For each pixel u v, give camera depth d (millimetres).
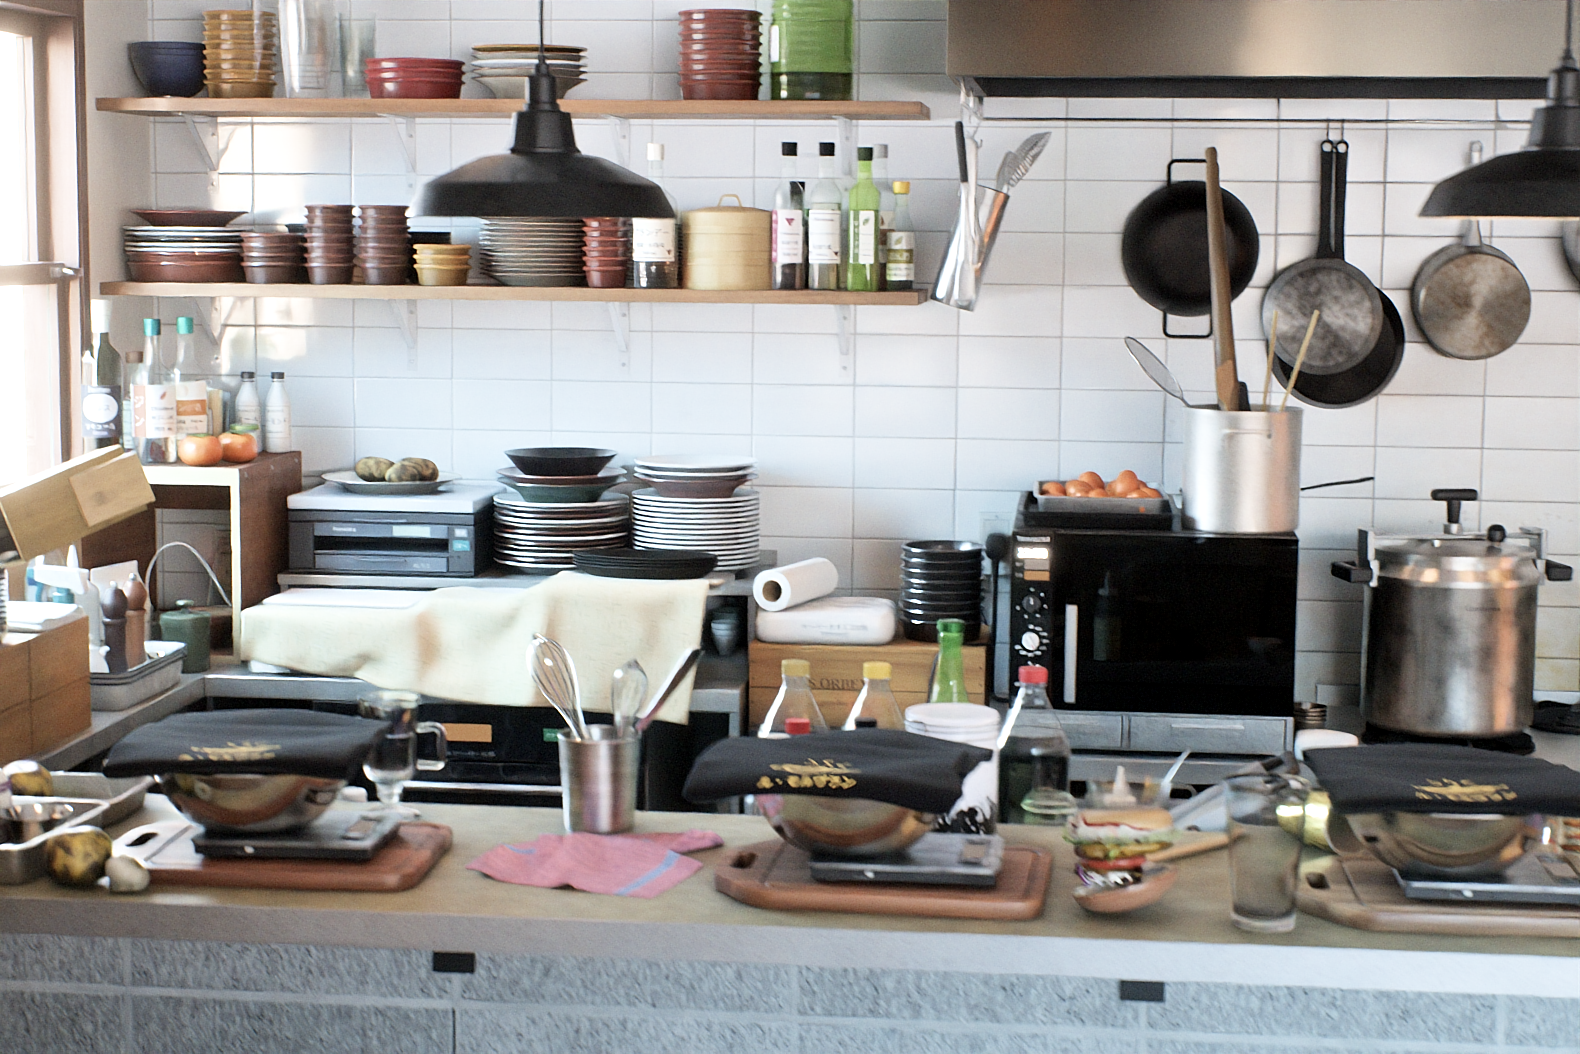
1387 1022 2956
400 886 2808
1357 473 5010
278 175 5178
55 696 4062
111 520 3945
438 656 4655
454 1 5099
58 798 3230
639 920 2703
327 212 4910
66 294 4834
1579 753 4607
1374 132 4933
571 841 2926
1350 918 2700
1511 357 4953
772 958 2686
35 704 3985
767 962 2687
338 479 5062
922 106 4776
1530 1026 2938
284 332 5213
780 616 4635
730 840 3054
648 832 3090
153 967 3113
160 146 5198
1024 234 5028
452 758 4649
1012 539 4517
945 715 3040
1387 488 5007
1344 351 4870
